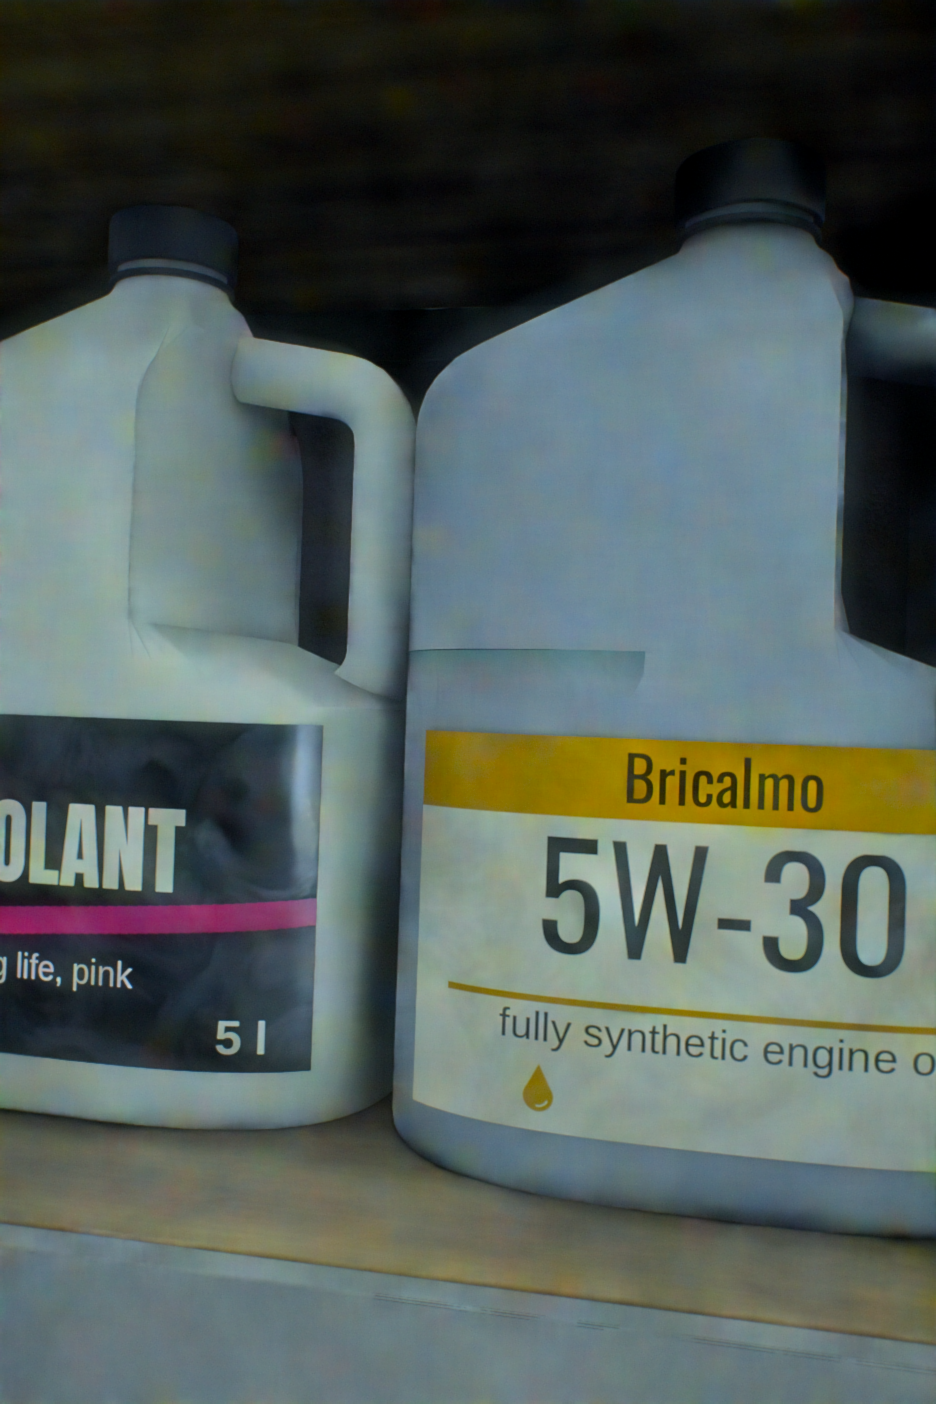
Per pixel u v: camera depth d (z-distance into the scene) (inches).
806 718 13.13
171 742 15.57
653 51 17.53
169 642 15.86
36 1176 14.01
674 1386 10.97
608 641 13.63
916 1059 12.90
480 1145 14.07
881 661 13.17
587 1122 13.56
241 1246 12.38
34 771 15.98
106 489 15.83
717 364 13.43
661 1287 11.80
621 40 17.27
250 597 18.82
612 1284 11.83
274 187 22.56
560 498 13.84
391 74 18.41
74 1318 12.15
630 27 16.94
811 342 13.28
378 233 24.56
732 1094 13.19
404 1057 15.04
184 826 15.53
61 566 15.97
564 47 17.51
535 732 13.89
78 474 15.93
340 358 17.67
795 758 13.11
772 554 13.23
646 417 13.56
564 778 13.71
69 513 15.96
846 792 13.01
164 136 20.68
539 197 22.59
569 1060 13.63
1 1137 15.21
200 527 17.23
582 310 14.53
